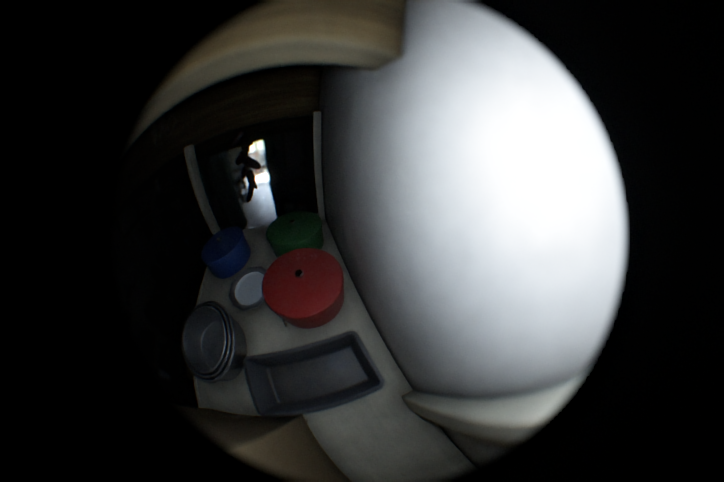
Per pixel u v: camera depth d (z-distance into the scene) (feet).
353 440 0.281
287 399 0.464
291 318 0.776
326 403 0.429
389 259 0.634
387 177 0.509
